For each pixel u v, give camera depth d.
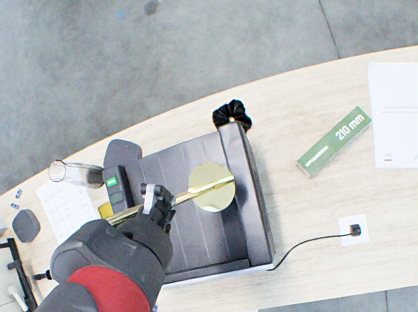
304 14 1.204
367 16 1.100
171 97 1.604
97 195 0.952
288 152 0.731
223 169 0.512
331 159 0.700
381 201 0.691
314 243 0.788
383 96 0.597
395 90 0.580
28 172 2.095
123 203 0.695
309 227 0.779
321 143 0.652
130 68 1.607
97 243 0.242
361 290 0.783
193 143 0.628
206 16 1.362
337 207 0.736
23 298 1.133
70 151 1.928
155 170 0.677
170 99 1.610
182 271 0.712
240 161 0.582
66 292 0.206
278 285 0.859
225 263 0.665
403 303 1.556
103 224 0.257
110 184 0.685
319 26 1.207
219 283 0.917
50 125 1.908
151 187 0.318
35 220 1.048
